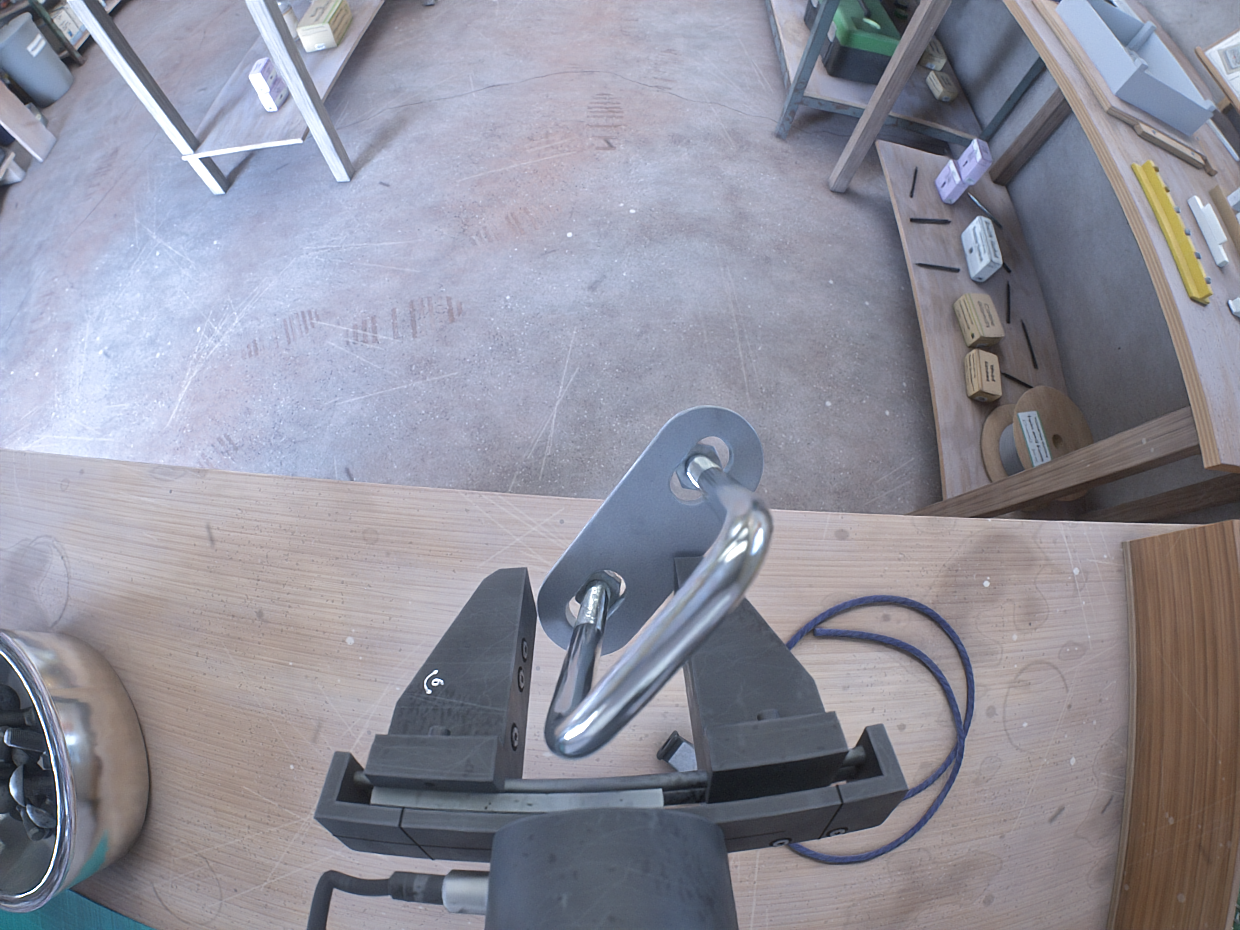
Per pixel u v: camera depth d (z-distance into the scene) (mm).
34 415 1149
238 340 1243
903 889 299
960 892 297
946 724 334
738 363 1287
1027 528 377
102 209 1364
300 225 1348
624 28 1655
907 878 301
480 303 1296
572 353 1270
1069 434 941
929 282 1158
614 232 1373
